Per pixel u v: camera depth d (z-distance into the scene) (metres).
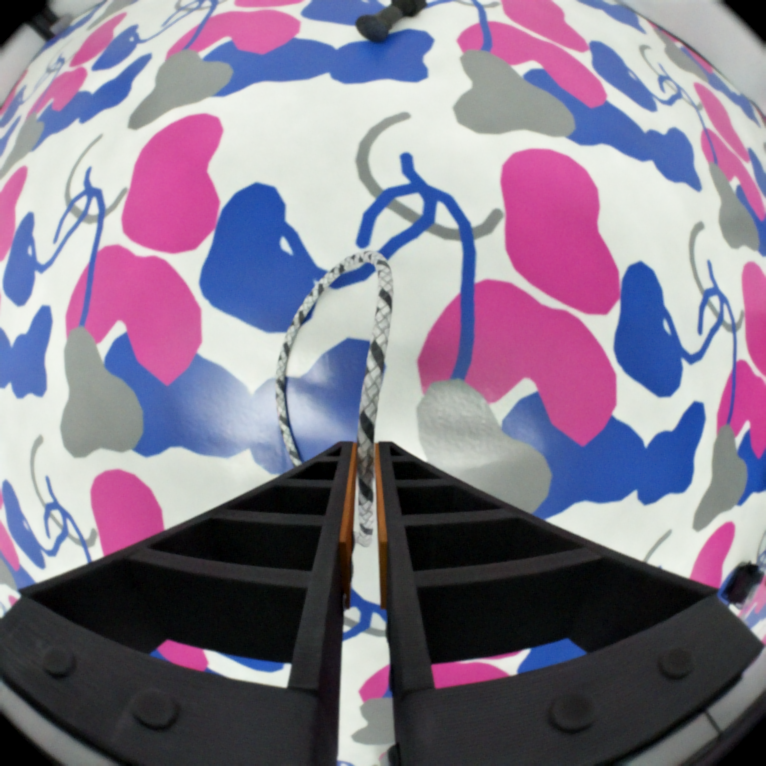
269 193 0.173
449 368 0.180
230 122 0.169
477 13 0.166
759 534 0.196
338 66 0.168
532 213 0.176
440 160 0.174
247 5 0.160
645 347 0.181
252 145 0.170
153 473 0.179
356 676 0.189
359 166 0.173
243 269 0.175
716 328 0.182
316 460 0.083
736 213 0.178
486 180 0.175
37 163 0.162
